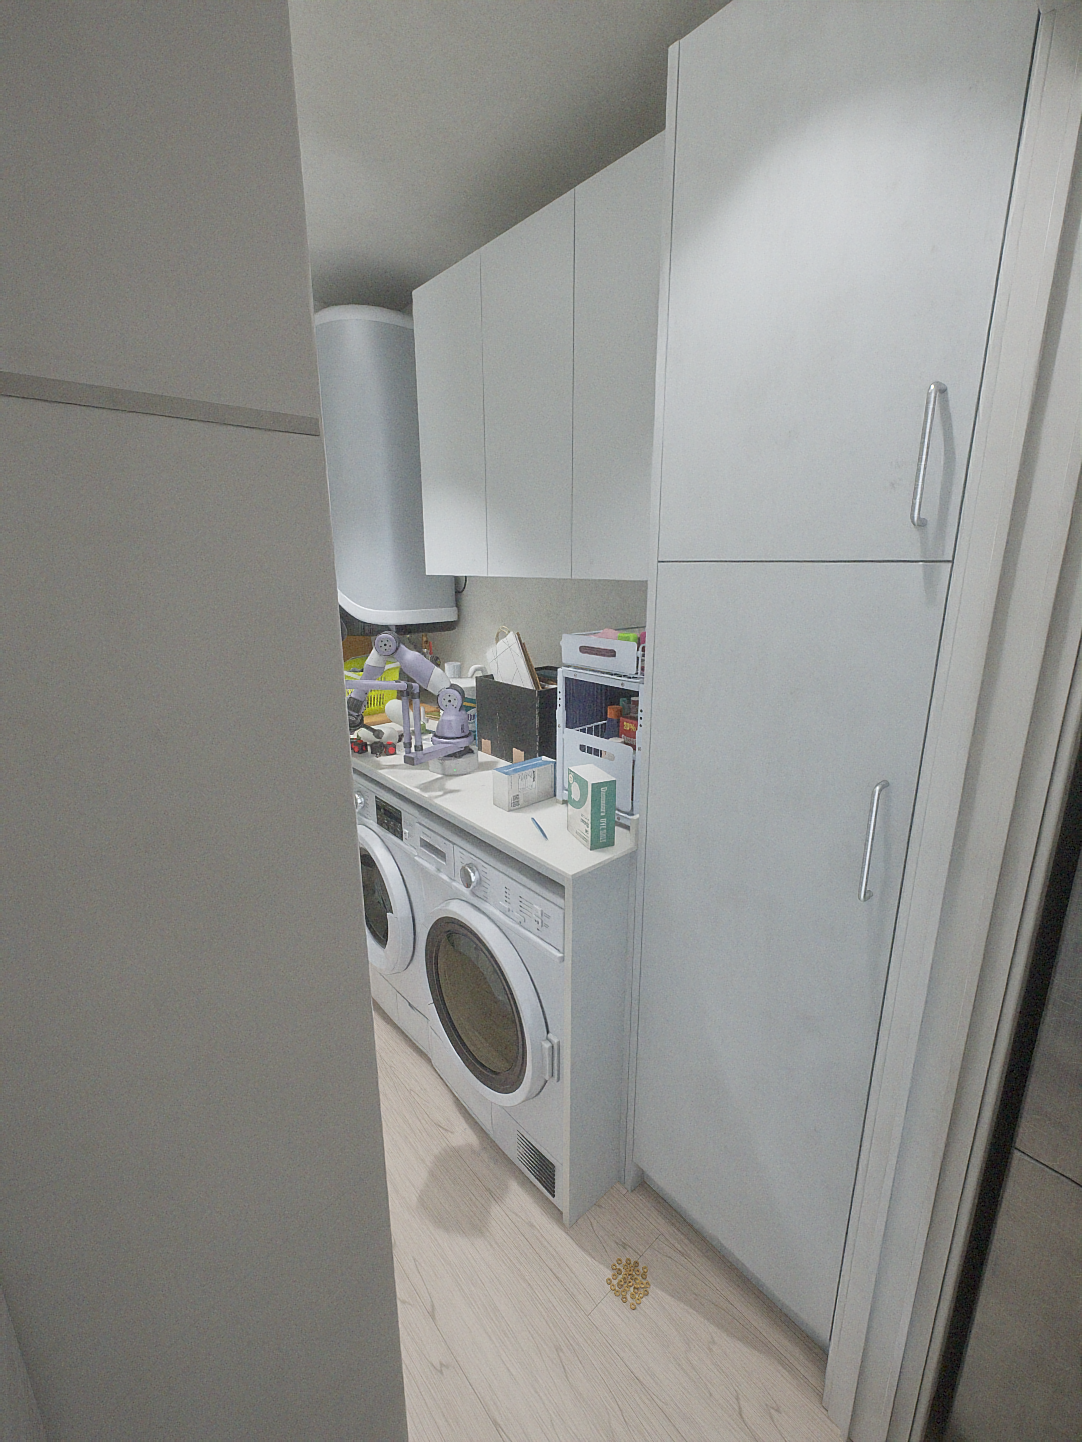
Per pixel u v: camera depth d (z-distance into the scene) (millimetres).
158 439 130
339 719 168
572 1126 1367
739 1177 1238
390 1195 1510
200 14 122
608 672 1348
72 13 110
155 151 121
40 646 123
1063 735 708
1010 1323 942
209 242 129
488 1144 1642
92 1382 157
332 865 175
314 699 162
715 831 1142
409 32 1172
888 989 911
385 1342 224
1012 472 690
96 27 112
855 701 911
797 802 1008
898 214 773
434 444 1867
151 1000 149
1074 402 651
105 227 118
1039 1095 862
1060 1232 870
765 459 953
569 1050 1311
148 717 138
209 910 155
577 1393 1150
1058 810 724
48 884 131
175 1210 163
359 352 2036
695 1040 1267
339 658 165
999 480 709
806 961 1044
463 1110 1744
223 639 145
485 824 1408
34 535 120
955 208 729
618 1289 1314
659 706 1193
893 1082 923
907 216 766
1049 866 754
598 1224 1443
